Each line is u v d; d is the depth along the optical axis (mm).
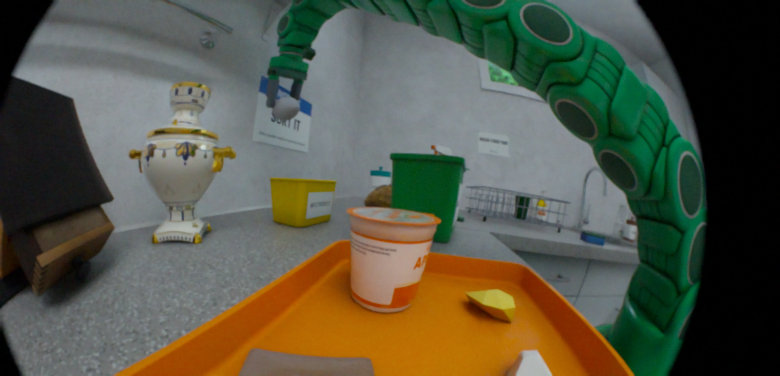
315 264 168
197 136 199
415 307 138
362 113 1155
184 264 165
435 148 720
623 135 52
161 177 178
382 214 139
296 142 671
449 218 313
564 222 736
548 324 88
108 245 149
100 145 152
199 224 247
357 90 1110
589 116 84
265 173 563
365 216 126
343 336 106
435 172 313
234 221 370
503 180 889
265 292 108
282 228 352
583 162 624
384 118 1108
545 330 84
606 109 61
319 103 761
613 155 75
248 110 455
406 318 125
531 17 76
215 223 339
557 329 77
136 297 93
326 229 372
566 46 65
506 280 167
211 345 67
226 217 398
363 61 1095
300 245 271
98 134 143
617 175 81
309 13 299
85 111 105
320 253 180
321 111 787
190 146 190
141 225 248
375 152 1159
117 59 121
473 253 274
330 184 419
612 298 249
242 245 246
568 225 719
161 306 96
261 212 489
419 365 82
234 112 416
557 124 677
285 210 370
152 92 217
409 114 1048
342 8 292
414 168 333
